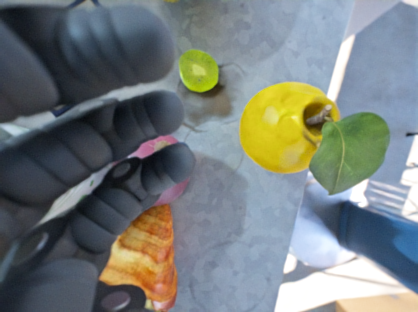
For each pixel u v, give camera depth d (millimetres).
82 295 50
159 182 74
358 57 1148
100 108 59
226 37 203
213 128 209
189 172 77
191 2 196
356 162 110
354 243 836
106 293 69
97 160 60
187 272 220
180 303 222
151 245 158
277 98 129
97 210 62
